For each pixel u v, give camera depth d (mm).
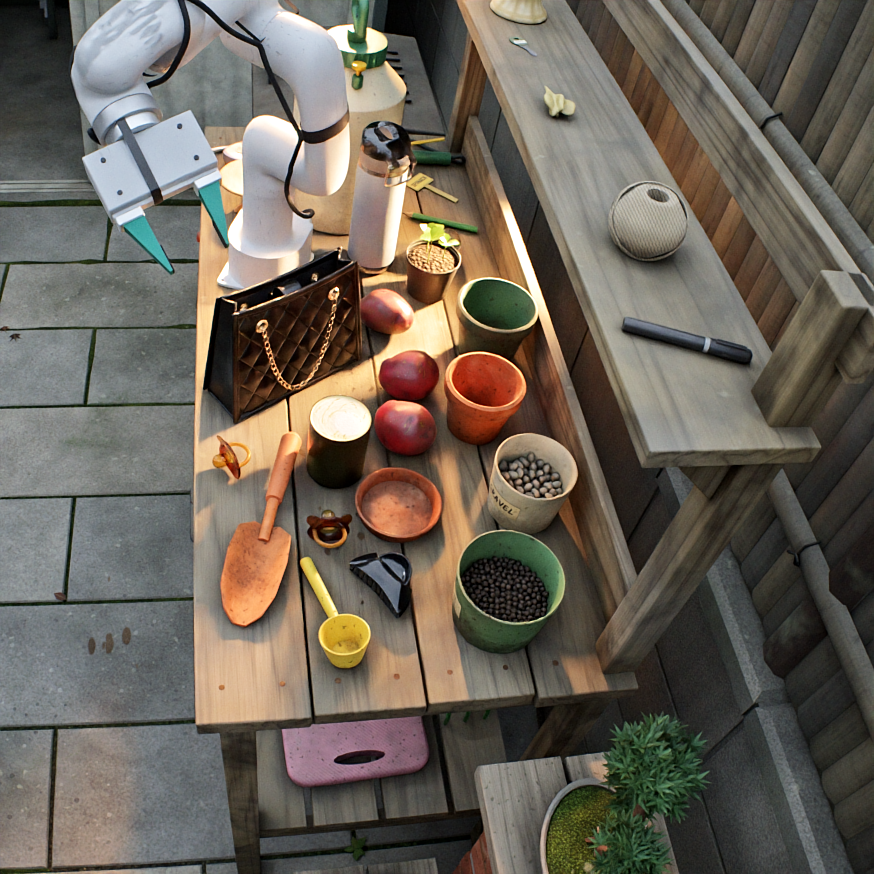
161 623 1953
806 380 698
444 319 1467
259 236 1371
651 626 1010
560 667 1095
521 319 1401
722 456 721
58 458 2187
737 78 1160
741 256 1207
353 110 1375
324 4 2540
